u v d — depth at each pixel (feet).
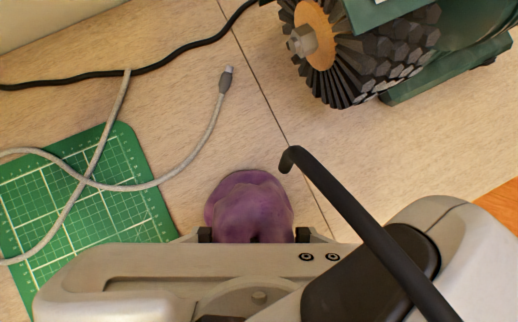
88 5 1.000
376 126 1.105
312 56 0.718
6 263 0.949
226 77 1.031
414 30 0.537
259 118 1.073
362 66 0.542
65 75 1.030
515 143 1.146
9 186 0.983
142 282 0.442
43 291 0.369
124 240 1.002
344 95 0.668
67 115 1.022
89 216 0.998
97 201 1.003
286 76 1.090
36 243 0.979
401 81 0.684
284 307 0.212
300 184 1.070
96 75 1.019
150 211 1.014
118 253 0.513
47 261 0.978
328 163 1.083
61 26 1.032
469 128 1.134
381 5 0.452
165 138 1.043
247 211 0.688
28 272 0.972
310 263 0.492
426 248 0.164
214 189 1.046
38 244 0.961
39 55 1.027
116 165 1.015
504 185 4.217
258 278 0.370
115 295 0.349
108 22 1.052
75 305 0.335
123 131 1.023
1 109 1.006
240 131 1.065
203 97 1.062
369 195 1.088
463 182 1.119
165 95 1.052
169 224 1.017
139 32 1.058
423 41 0.568
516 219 4.201
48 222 0.986
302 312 0.191
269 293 0.361
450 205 0.181
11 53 1.020
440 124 1.126
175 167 1.040
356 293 0.182
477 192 1.121
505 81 1.159
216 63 1.073
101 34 1.048
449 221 0.171
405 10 0.460
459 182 1.118
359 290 0.182
